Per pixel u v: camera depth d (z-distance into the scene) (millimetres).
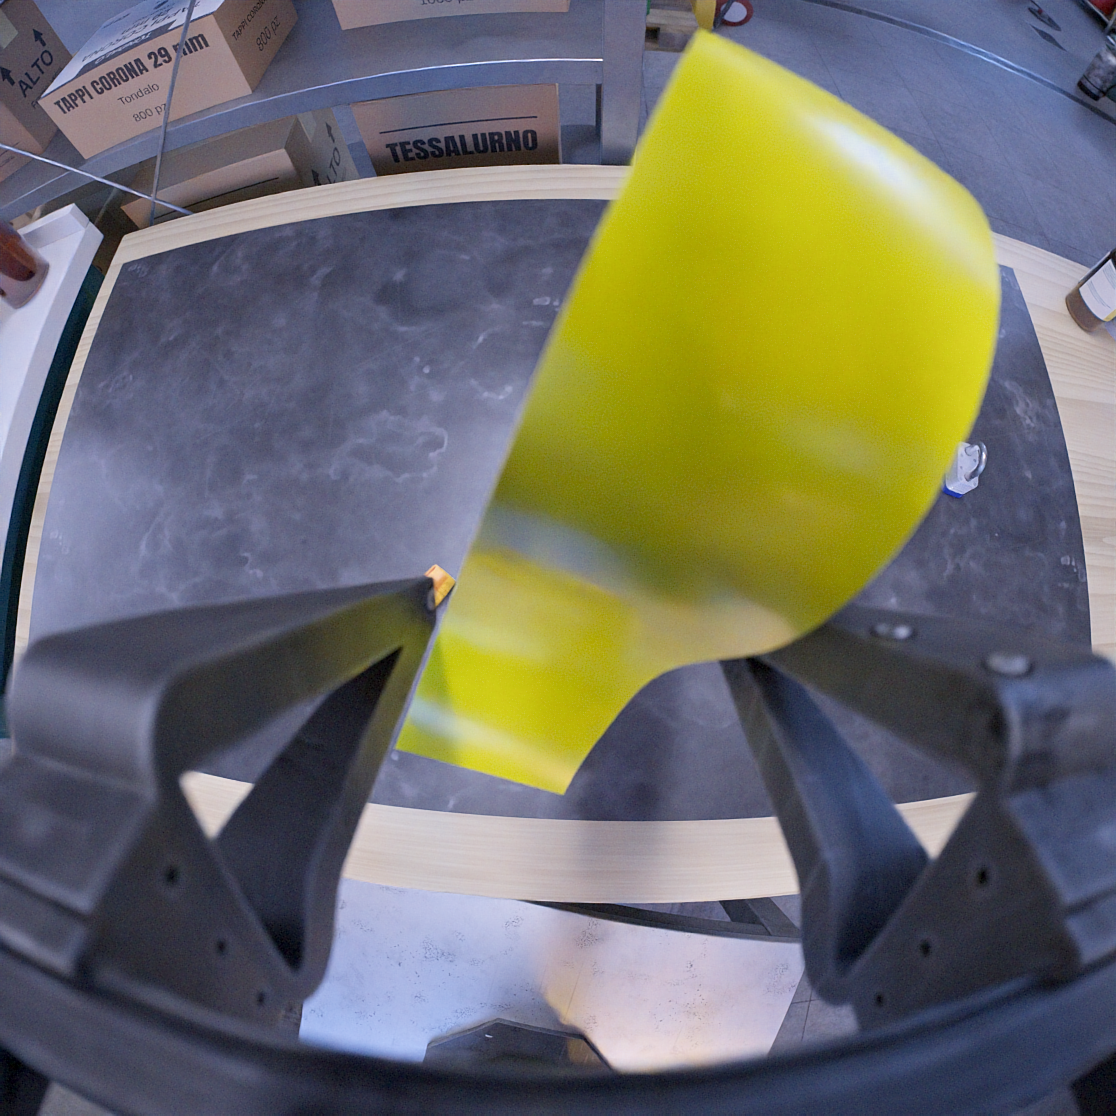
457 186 548
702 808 418
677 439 54
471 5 443
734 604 68
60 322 531
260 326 523
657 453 55
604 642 103
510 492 62
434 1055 443
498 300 512
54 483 506
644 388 52
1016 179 1561
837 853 65
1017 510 450
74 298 546
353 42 456
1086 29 2101
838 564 60
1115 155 1647
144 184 622
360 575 466
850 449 52
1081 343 486
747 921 558
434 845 422
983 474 459
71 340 617
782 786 79
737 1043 440
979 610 434
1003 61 1801
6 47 323
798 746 80
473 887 413
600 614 89
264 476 489
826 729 82
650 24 1588
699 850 412
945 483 448
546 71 442
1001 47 1835
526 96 576
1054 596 431
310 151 688
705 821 416
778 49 1723
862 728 422
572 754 135
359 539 473
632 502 60
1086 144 1650
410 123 608
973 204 53
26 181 472
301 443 493
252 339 521
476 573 90
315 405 500
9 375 489
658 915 513
